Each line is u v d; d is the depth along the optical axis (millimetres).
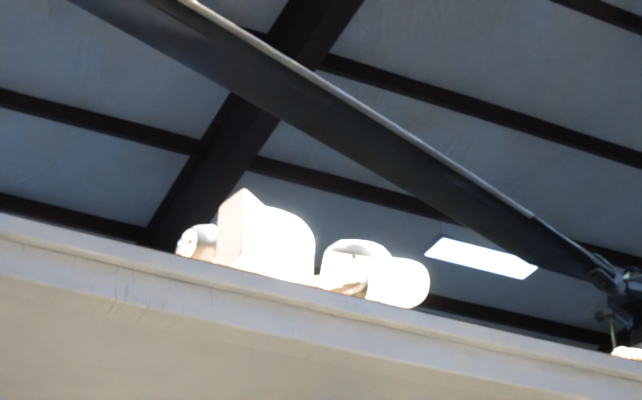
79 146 11142
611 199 12217
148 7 3406
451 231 12559
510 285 13456
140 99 10663
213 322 1022
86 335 1120
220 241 1759
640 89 10835
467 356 1133
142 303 997
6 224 960
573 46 10350
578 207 12311
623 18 9971
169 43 3607
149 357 1162
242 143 10024
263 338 1048
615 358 1211
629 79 10722
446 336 1126
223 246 1739
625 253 13108
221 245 1746
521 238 5213
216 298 1034
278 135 11154
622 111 11087
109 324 1100
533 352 1162
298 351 1072
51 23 9823
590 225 12594
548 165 11701
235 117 10602
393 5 9866
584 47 10368
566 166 11735
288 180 11490
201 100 10709
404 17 9982
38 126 10876
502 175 11794
